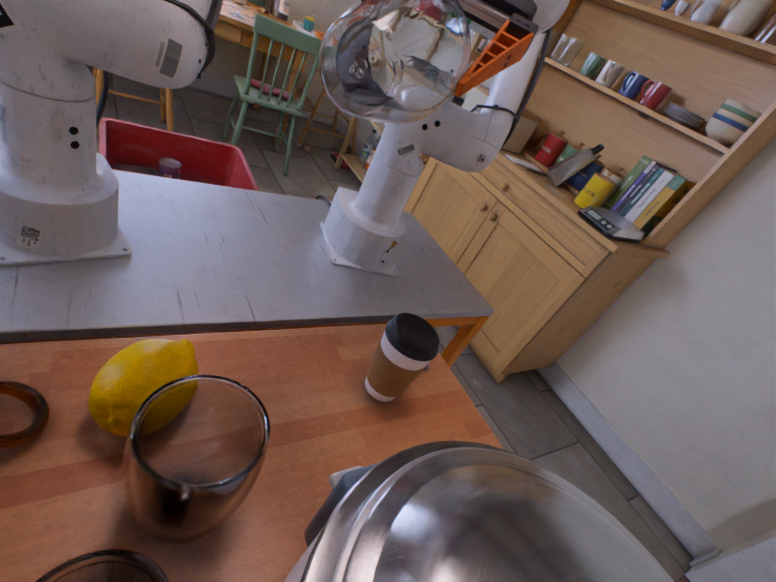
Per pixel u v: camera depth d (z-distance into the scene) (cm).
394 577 18.1
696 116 164.9
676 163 180.4
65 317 42.3
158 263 53.1
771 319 158.7
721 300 170.7
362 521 20.7
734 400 167.9
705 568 164.6
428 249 87.5
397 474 23.5
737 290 166.6
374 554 19.2
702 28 157.5
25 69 36.6
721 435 171.5
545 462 186.4
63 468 32.7
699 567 167.4
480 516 20.7
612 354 205.7
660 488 188.3
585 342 216.6
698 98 174.0
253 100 258.0
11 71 36.6
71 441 34.4
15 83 37.2
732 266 167.7
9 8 33.9
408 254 82.2
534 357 209.5
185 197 66.3
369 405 49.6
